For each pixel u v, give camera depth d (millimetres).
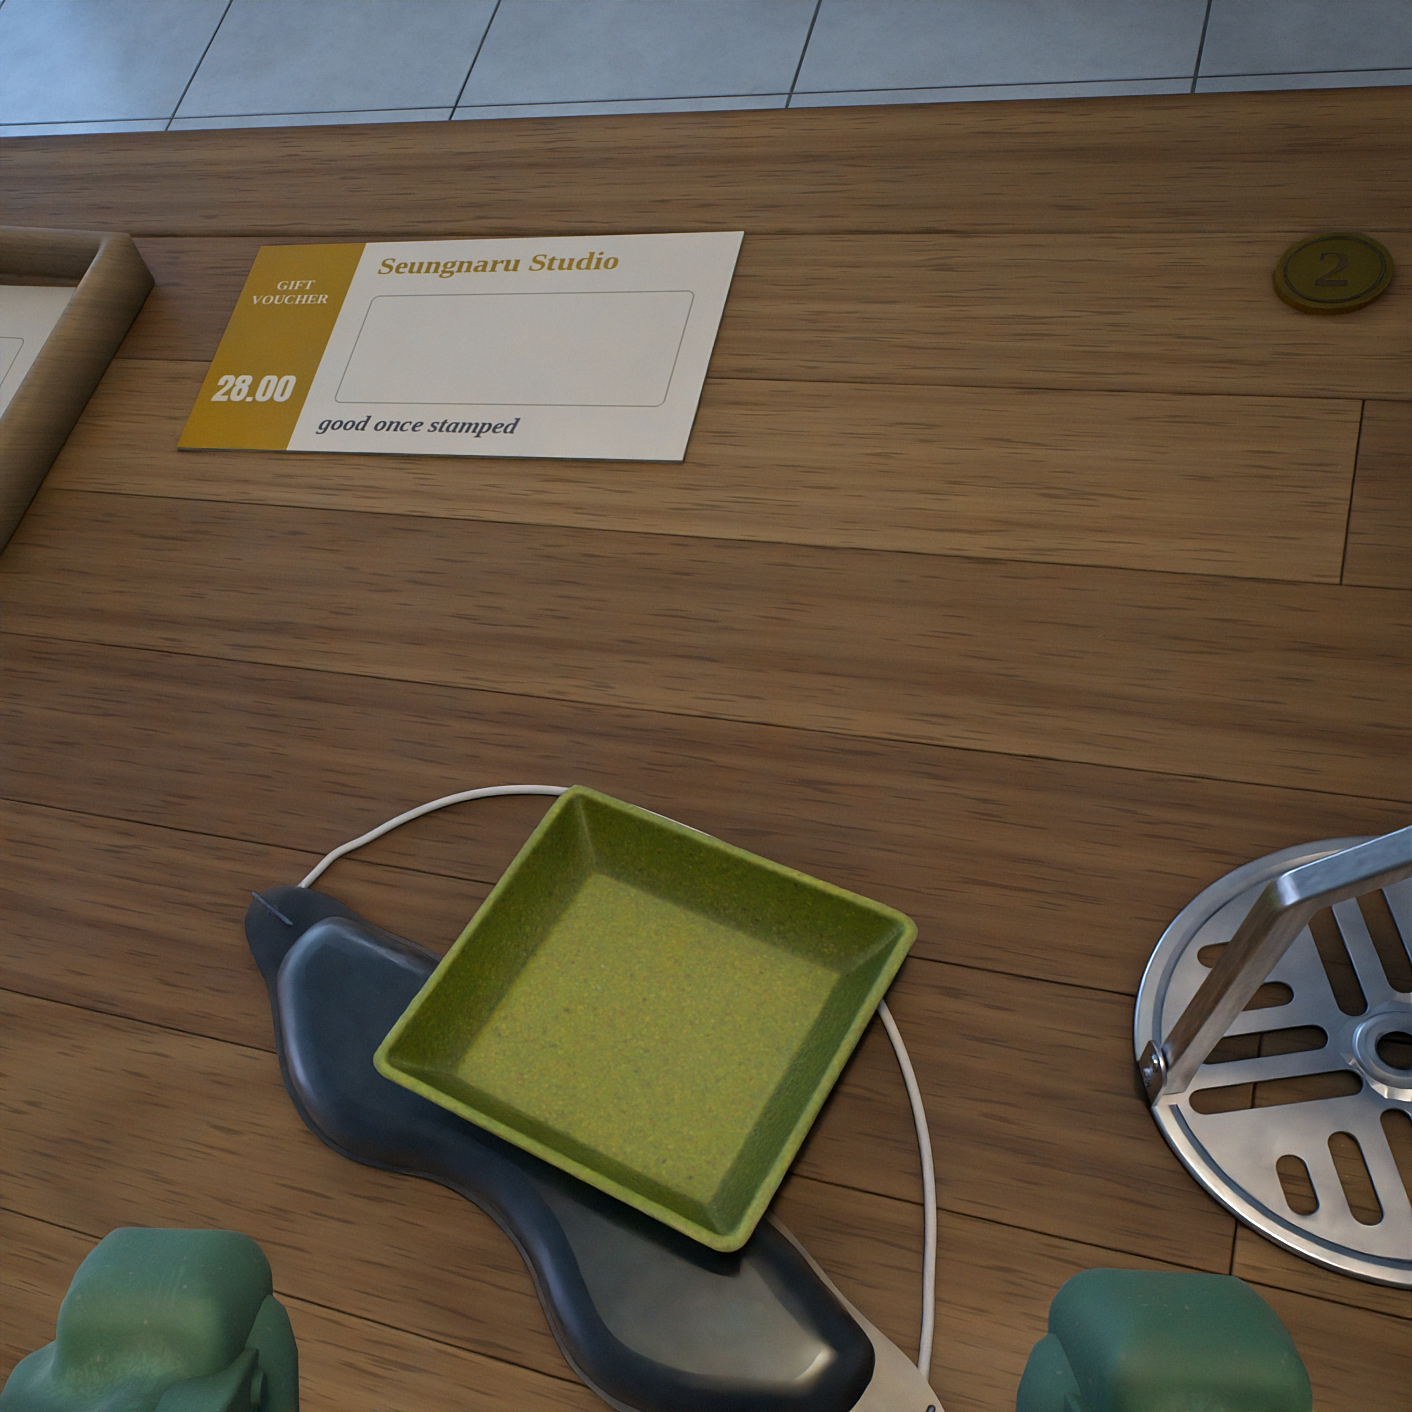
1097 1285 109
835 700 351
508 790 364
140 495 447
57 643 431
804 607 364
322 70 2022
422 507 413
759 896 322
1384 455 337
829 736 347
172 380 465
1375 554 328
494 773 369
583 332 422
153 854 389
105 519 447
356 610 404
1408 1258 268
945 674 345
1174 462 352
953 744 337
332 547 416
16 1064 373
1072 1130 295
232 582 421
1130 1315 104
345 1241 329
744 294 412
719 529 381
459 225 457
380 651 396
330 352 448
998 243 394
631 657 372
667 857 331
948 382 380
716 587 374
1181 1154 285
